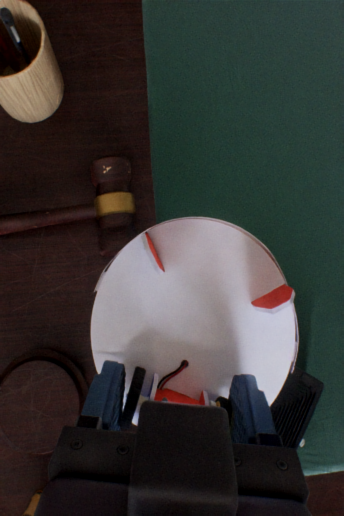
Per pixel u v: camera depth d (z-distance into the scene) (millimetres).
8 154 473
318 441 469
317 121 504
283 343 221
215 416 131
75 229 471
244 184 490
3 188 469
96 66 490
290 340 220
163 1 503
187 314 220
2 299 458
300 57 510
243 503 126
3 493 439
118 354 222
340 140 504
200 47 501
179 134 489
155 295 220
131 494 106
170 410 132
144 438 120
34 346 456
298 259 486
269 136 497
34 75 396
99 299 221
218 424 128
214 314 220
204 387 223
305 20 515
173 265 219
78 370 445
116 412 185
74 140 480
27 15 406
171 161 486
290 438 428
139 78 493
